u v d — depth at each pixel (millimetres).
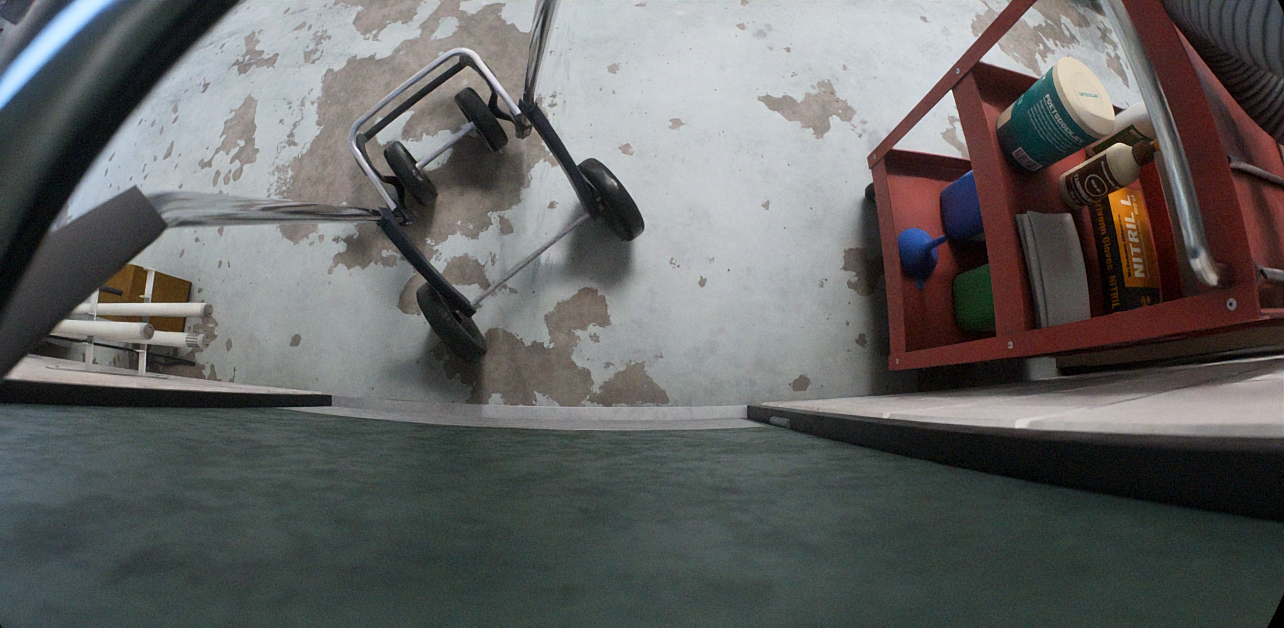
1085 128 435
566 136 1087
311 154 1086
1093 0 1253
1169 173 230
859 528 189
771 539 189
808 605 120
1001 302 553
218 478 209
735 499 269
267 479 233
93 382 379
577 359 1008
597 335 1016
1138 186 600
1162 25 231
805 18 1154
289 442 386
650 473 366
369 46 1140
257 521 158
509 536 196
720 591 138
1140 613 61
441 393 994
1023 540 132
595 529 213
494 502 257
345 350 1006
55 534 78
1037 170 575
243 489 200
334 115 1104
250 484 214
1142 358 700
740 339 1016
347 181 1072
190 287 1023
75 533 85
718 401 995
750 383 1001
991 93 617
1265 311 177
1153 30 243
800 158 1082
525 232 1050
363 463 336
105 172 1099
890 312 891
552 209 1058
